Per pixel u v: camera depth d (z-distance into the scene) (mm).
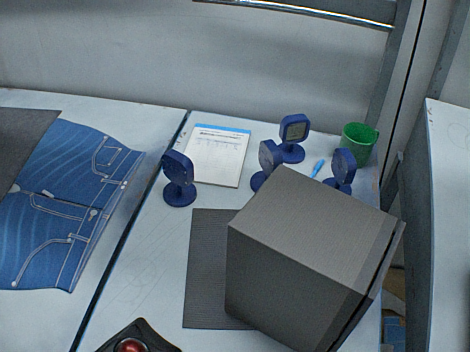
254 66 1023
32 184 857
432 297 632
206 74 1070
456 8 728
